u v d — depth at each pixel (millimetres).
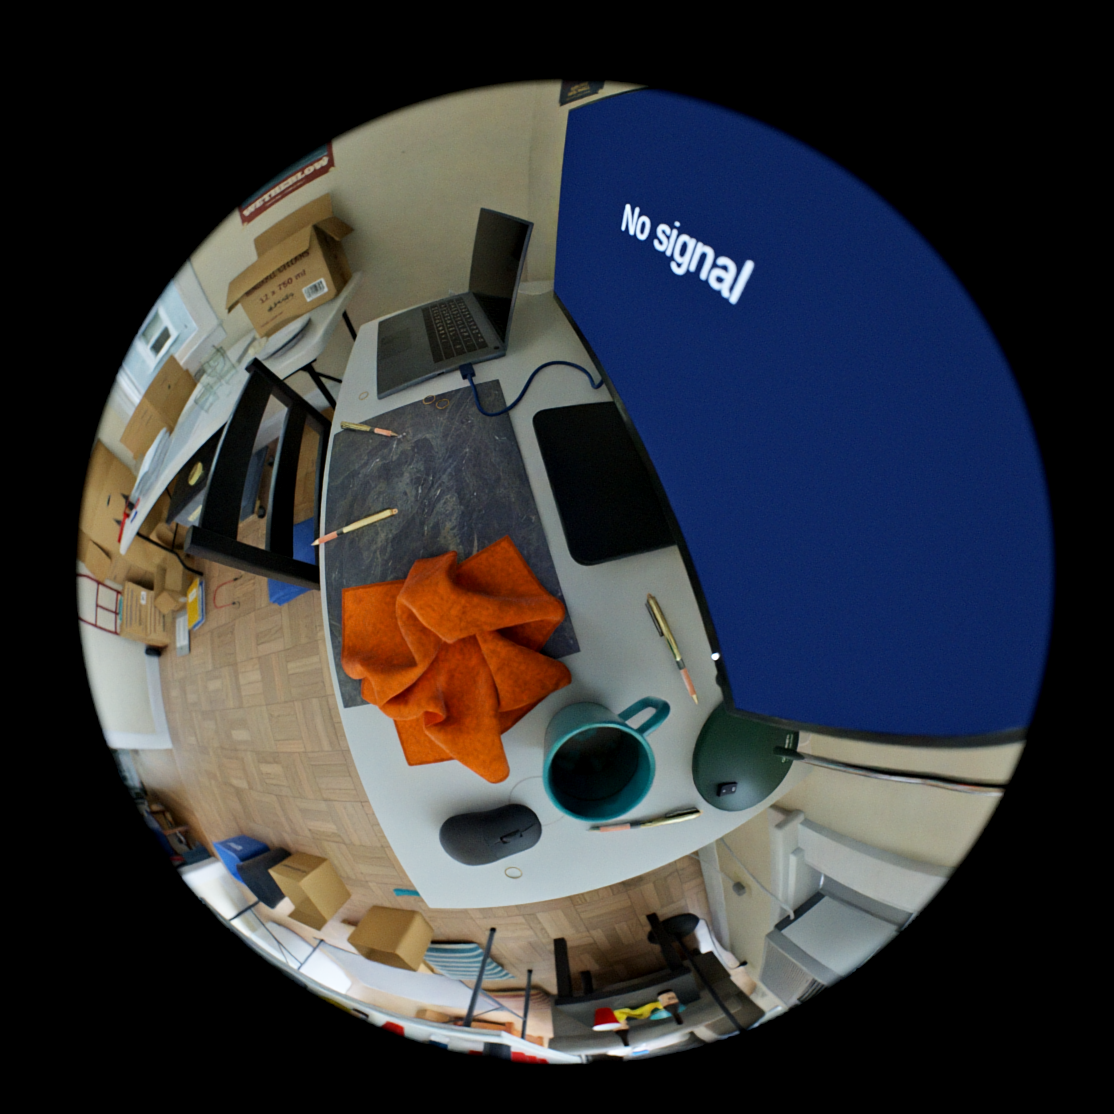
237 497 236
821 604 97
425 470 333
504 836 207
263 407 285
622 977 498
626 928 660
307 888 384
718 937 559
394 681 230
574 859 228
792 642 117
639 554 325
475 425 355
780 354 79
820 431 77
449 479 331
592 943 622
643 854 232
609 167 74
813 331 59
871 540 67
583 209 139
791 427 90
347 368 393
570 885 216
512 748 262
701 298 102
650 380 182
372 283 731
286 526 336
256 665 855
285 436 349
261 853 448
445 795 241
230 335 433
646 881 757
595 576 315
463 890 202
